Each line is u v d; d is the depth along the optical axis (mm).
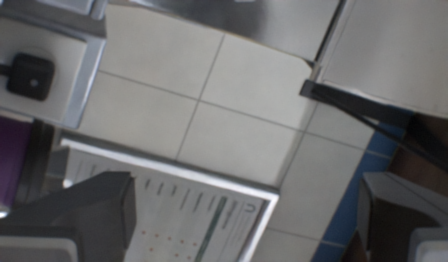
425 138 869
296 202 944
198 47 827
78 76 639
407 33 317
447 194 803
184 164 889
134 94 837
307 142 907
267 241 963
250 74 853
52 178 666
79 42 616
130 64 821
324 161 924
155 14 800
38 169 519
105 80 823
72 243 134
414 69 329
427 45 325
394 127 920
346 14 303
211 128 874
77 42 616
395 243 180
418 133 887
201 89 850
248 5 290
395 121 914
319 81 315
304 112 888
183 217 916
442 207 173
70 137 837
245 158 901
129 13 794
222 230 936
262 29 296
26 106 632
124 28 801
